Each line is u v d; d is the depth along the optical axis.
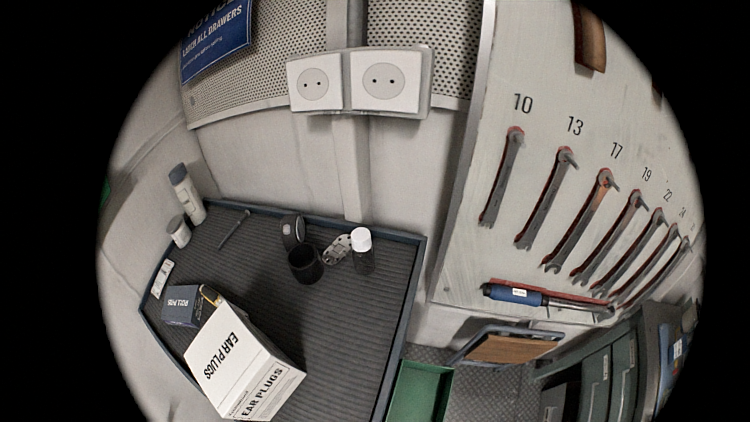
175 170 0.351
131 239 0.261
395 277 0.431
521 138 0.231
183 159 0.416
